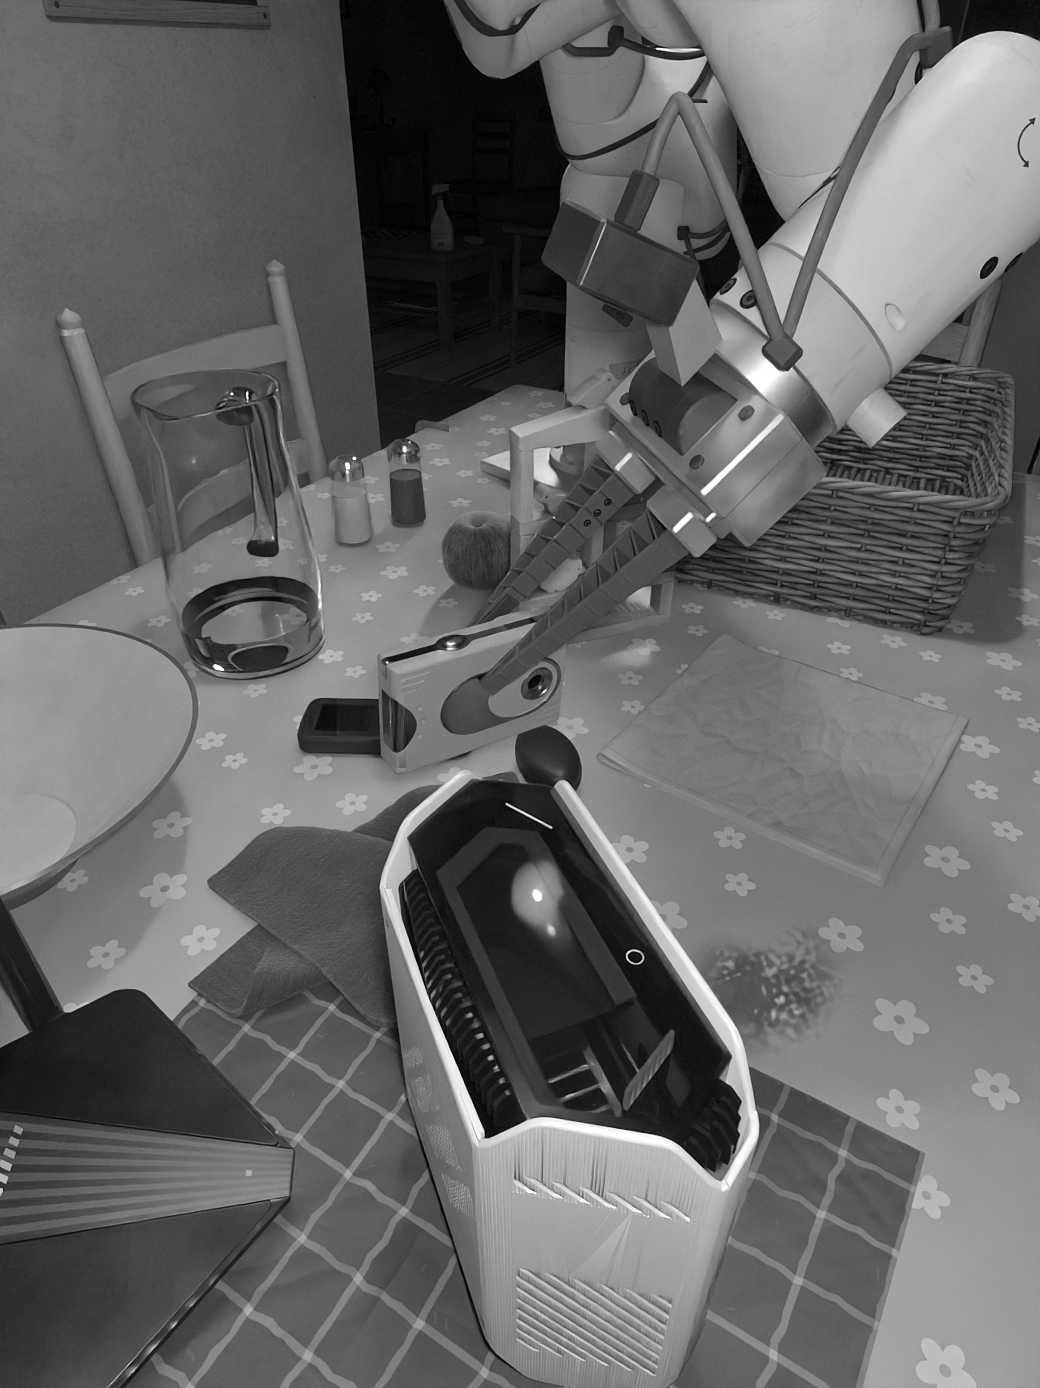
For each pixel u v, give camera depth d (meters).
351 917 0.487
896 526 0.704
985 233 0.319
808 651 0.735
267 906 0.501
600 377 0.628
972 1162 0.393
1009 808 0.580
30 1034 0.411
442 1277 0.354
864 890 0.522
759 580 0.788
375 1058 0.432
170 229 1.589
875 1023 0.450
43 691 0.591
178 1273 0.338
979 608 0.793
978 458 0.938
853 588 0.754
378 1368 0.330
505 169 6.718
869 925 0.501
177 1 1.461
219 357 1.181
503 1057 0.244
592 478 0.416
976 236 0.319
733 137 0.782
